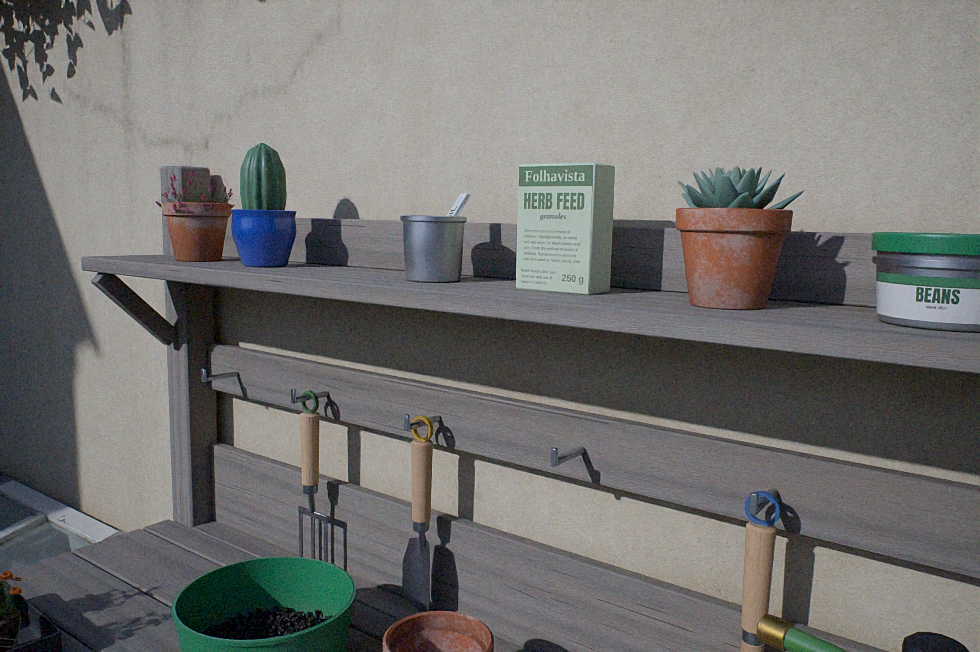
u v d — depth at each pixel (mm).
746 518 800
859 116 731
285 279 927
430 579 1077
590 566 920
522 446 961
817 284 738
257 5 1224
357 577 1168
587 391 937
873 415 749
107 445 1652
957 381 705
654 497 860
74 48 1569
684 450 833
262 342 1302
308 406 1195
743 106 793
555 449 853
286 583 1048
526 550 973
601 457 895
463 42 994
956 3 676
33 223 1753
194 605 971
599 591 915
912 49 700
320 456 1242
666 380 874
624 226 886
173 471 1368
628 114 869
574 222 773
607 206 783
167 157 1413
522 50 943
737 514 805
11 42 1728
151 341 1507
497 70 967
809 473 758
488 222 999
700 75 816
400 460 1136
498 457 985
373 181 1113
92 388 1666
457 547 1041
